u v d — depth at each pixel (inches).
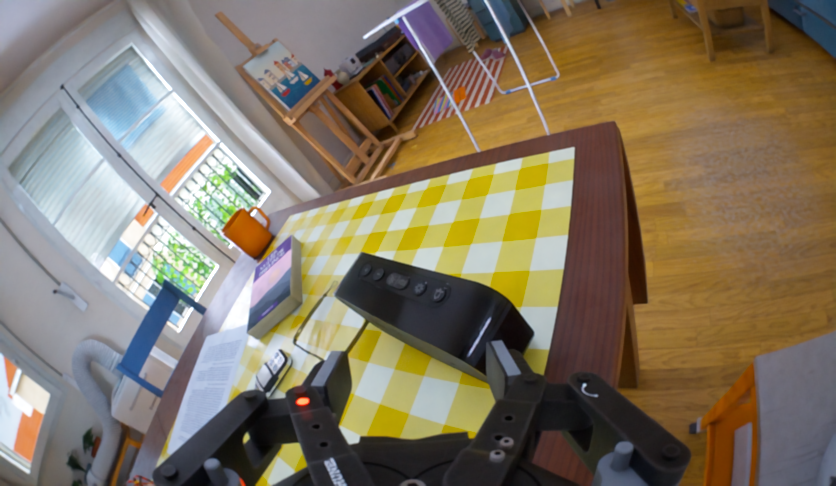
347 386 5.49
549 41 99.58
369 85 113.43
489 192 14.95
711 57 47.45
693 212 35.17
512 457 2.34
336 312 15.42
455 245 13.90
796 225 22.79
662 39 63.53
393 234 17.11
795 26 33.72
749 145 33.40
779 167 27.94
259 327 17.48
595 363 7.57
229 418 3.24
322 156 97.08
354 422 10.42
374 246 17.37
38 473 19.67
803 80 28.73
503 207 13.76
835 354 5.11
